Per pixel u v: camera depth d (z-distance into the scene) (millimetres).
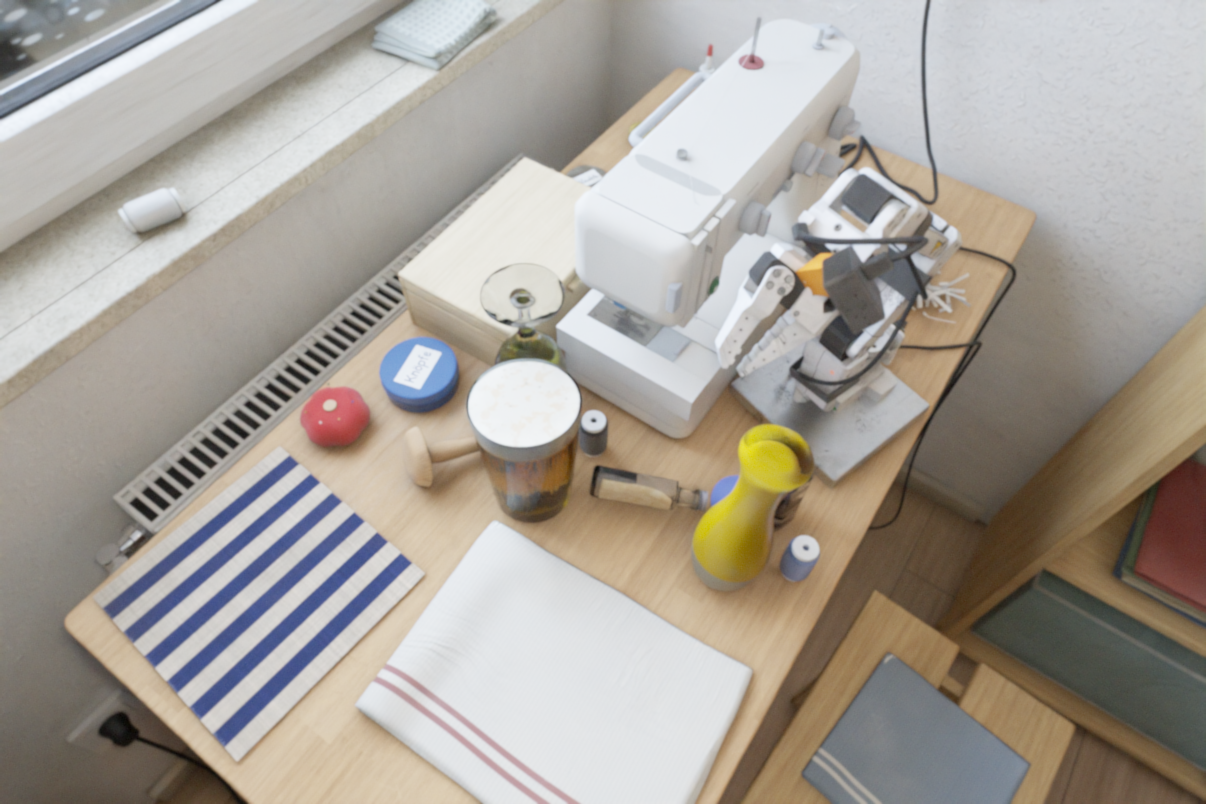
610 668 694
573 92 1291
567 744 658
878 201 547
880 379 847
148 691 682
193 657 695
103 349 787
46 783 1038
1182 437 832
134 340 813
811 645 1453
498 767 645
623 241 645
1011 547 1262
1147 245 1023
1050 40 924
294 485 794
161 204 759
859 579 1528
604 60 1323
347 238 1008
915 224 577
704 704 676
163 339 843
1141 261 1042
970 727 949
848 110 794
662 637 711
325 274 1006
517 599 728
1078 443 1226
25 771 993
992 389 1345
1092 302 1124
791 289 565
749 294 590
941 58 1012
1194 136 905
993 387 1341
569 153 1379
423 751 651
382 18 997
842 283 489
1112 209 1017
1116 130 949
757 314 578
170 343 854
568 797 634
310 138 859
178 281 823
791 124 715
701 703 677
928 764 925
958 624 1329
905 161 1106
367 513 782
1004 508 1476
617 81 1360
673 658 700
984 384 1348
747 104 729
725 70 759
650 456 825
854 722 944
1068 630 1225
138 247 761
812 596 741
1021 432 1374
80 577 911
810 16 1075
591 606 727
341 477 804
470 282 847
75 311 713
